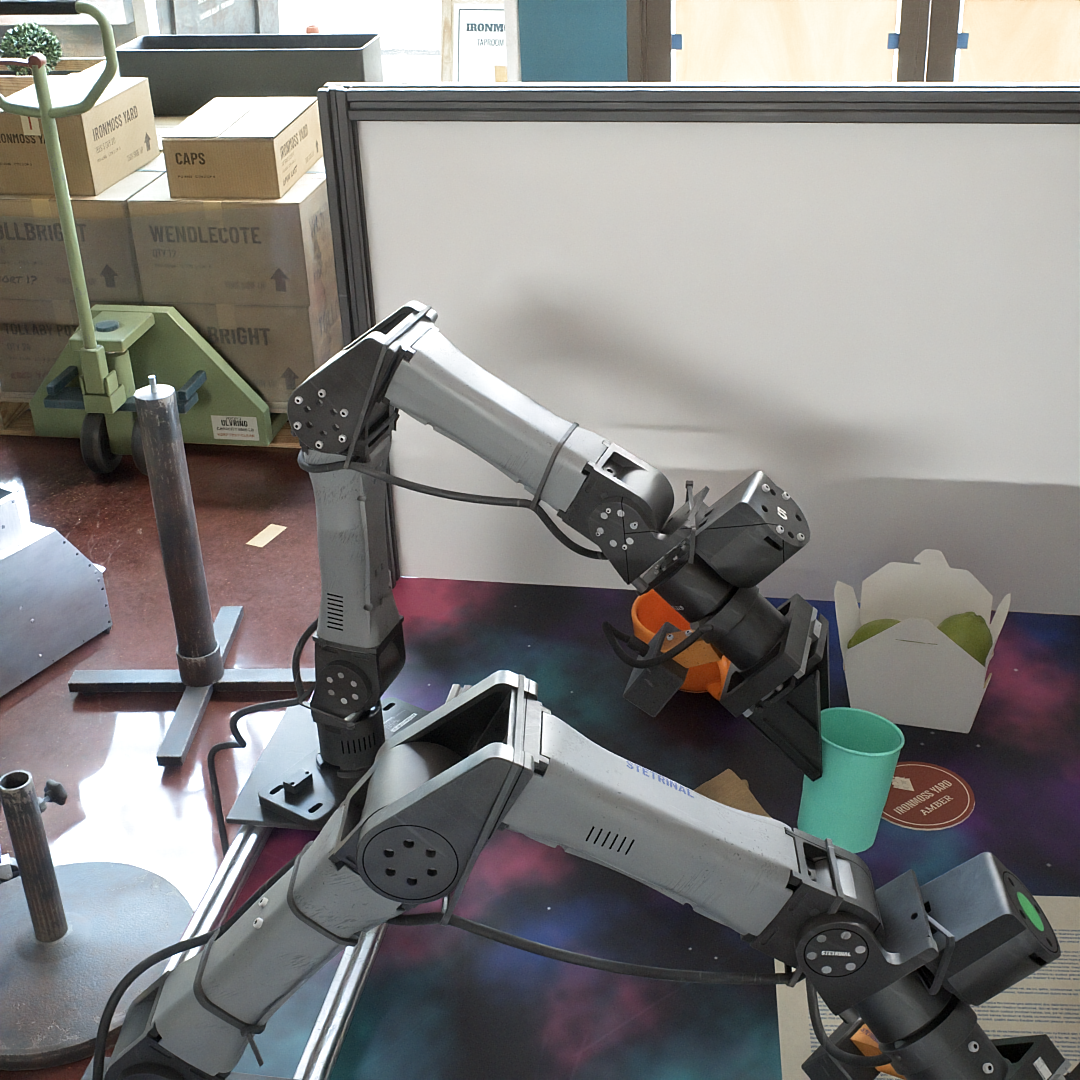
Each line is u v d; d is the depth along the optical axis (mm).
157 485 3019
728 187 1546
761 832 920
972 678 1477
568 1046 1191
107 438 4185
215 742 3122
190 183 4071
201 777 3023
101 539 3901
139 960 2524
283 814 1407
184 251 4138
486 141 1568
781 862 903
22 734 3173
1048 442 1612
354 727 1392
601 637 1699
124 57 4848
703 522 1219
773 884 897
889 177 1514
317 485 1301
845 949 906
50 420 4364
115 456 4240
